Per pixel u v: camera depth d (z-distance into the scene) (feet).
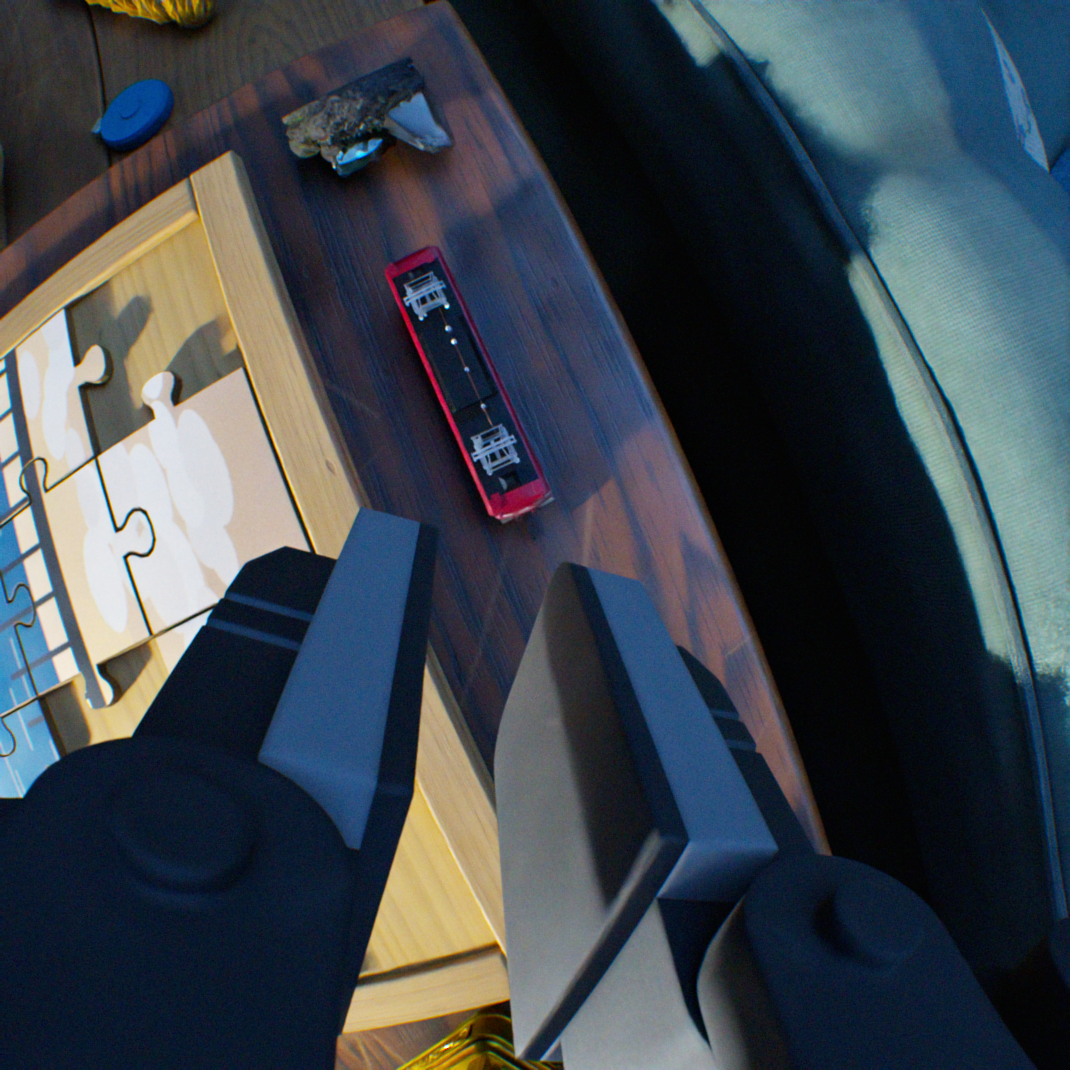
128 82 1.156
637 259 1.941
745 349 1.725
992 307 0.674
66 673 0.792
